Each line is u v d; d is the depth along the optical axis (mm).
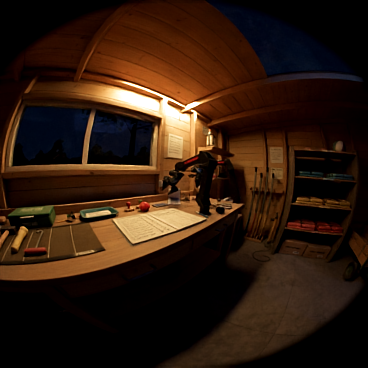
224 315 405
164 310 500
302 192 1297
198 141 1557
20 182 367
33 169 422
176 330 283
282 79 464
